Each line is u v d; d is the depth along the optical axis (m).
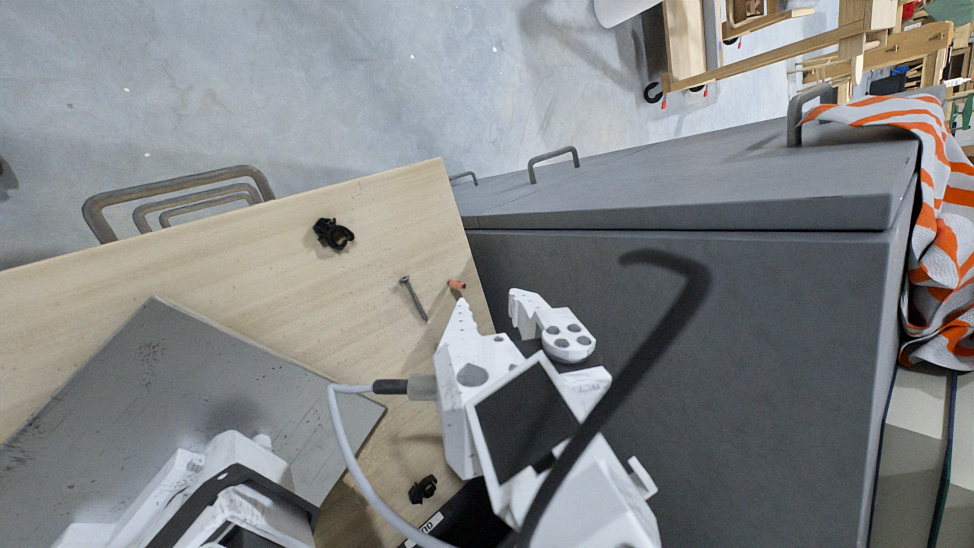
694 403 0.251
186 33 0.729
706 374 0.234
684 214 0.212
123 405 0.196
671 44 1.573
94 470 0.192
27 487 0.178
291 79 0.849
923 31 2.815
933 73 3.615
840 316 0.165
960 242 0.221
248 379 0.231
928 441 0.210
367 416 0.284
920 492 0.223
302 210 0.253
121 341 0.193
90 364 0.187
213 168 0.776
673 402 0.266
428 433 0.337
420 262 0.314
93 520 0.193
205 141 0.764
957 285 0.196
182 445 0.214
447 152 1.128
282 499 0.175
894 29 4.731
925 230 0.209
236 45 0.780
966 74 6.911
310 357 0.266
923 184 0.203
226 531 0.146
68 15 0.632
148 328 0.199
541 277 0.330
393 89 1.003
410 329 0.315
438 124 1.099
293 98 0.856
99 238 0.252
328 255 0.267
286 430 0.248
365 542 0.308
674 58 1.601
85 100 0.654
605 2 1.446
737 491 0.254
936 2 4.371
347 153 0.944
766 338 0.195
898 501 0.234
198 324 0.213
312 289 0.262
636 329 0.265
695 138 0.528
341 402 0.270
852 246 0.151
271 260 0.244
